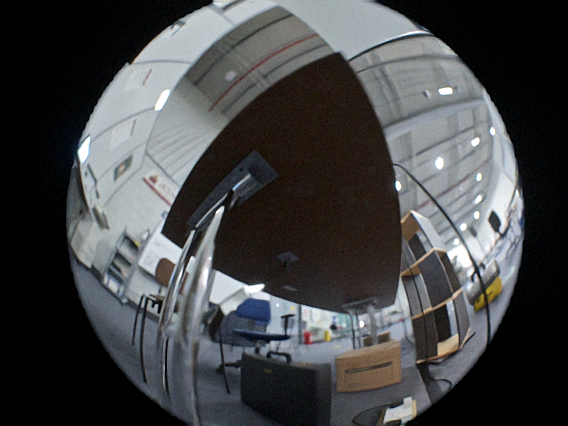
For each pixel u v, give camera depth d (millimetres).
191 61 738
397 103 5147
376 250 481
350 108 182
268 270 574
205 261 147
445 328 388
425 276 600
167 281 679
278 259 506
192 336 86
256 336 789
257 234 408
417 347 399
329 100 176
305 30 2536
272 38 2952
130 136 878
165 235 429
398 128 4974
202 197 310
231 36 2338
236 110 6046
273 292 799
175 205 324
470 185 7661
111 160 672
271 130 215
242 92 5199
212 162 250
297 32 2670
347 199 320
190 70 3382
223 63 3741
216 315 178
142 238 1551
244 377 335
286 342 3852
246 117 195
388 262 564
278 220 368
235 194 245
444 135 5465
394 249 486
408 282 769
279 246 448
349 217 360
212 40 552
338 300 997
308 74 145
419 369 237
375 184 288
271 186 297
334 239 425
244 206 334
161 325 135
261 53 3680
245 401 224
